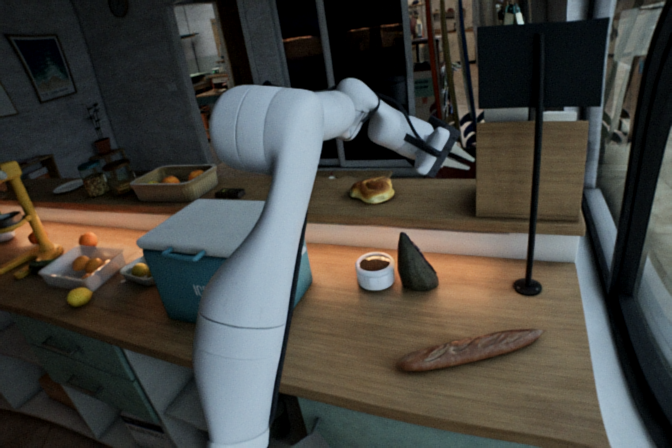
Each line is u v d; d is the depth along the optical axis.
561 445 0.646
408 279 1.041
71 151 5.016
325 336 0.961
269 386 0.409
